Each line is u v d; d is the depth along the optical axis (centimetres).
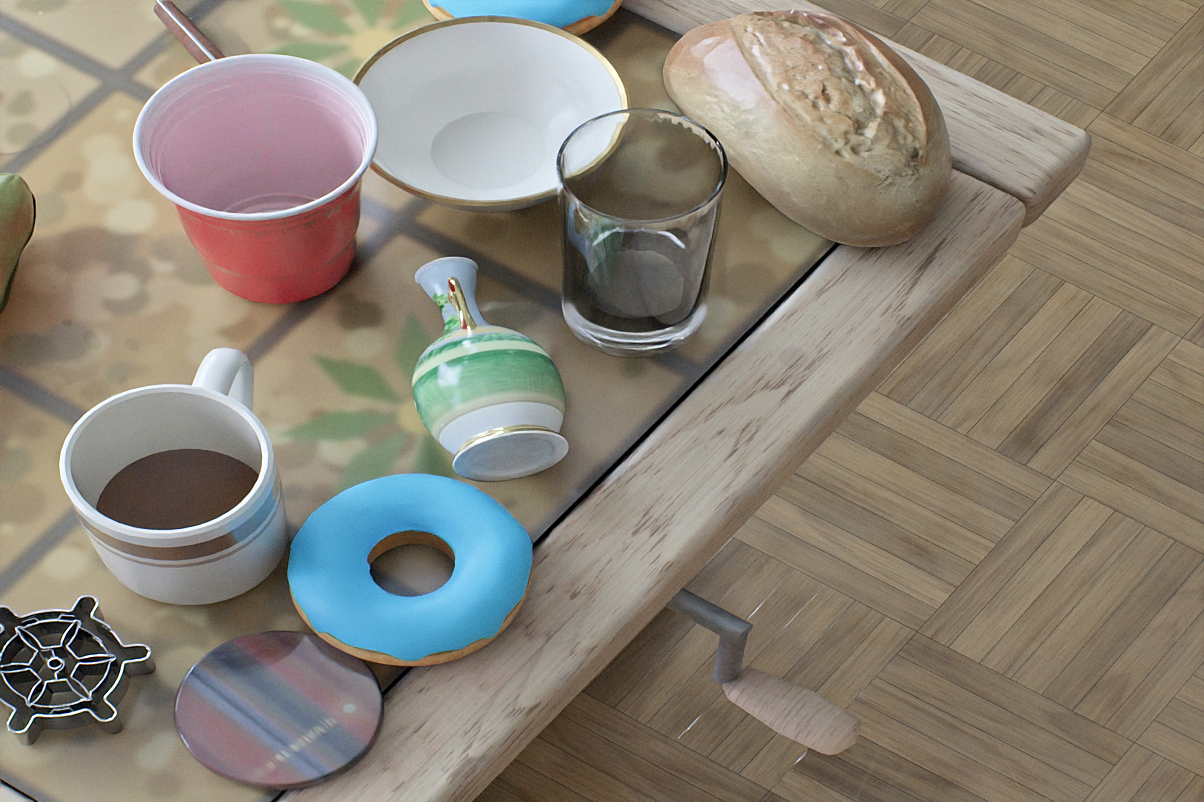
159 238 132.4
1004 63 217.2
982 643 191.4
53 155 134.8
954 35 218.5
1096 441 199.8
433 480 122.7
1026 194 134.4
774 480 127.5
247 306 130.5
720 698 189.1
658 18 139.5
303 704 119.0
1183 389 202.1
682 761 186.7
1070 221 209.6
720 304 130.8
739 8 139.7
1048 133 136.0
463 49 134.3
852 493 197.4
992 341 204.1
